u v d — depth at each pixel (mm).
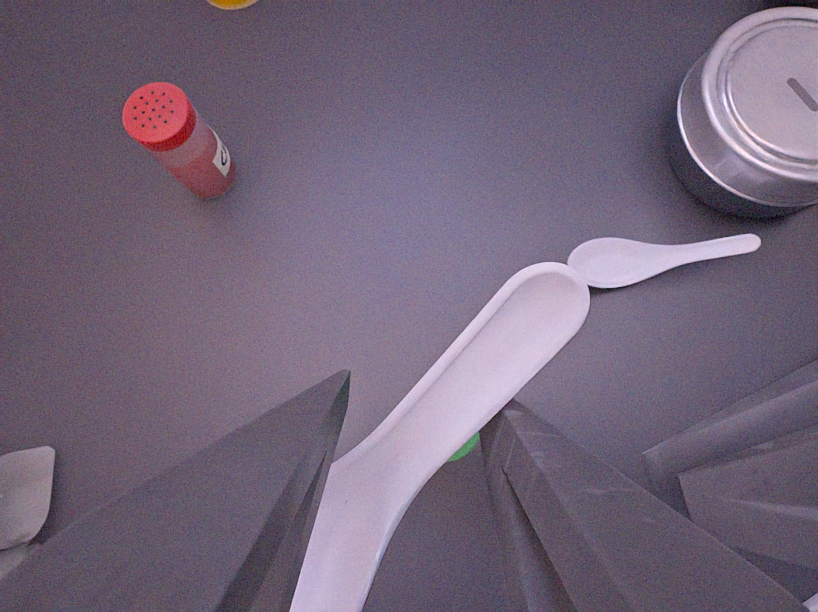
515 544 85
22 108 509
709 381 426
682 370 429
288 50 509
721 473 84
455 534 411
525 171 471
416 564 408
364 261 461
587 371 432
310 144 487
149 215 480
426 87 493
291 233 469
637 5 501
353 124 489
